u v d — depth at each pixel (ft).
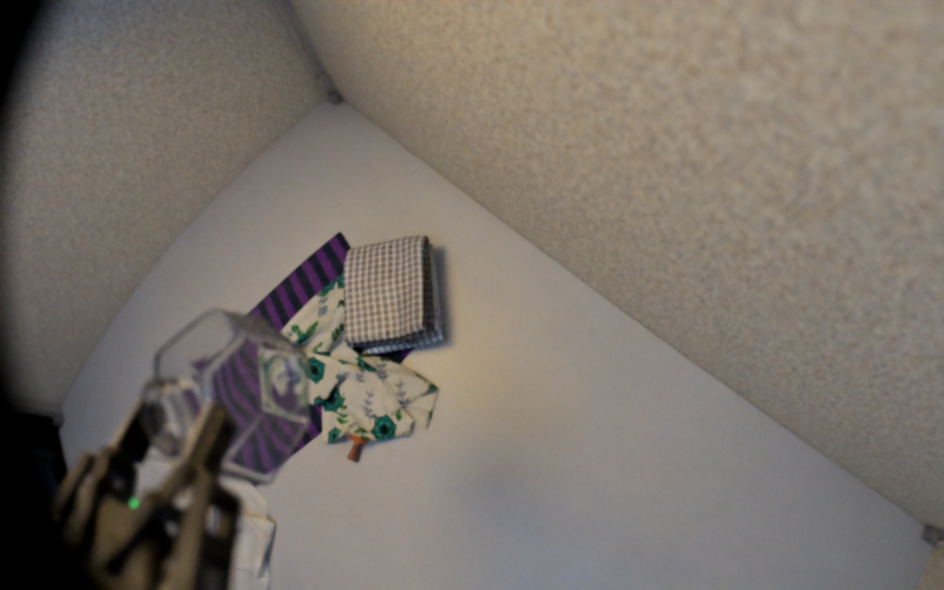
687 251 1.084
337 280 1.843
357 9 1.244
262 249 1.926
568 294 1.890
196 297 1.734
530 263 1.962
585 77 0.816
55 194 0.899
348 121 2.447
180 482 0.271
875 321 0.708
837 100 0.460
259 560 1.048
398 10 1.070
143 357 1.486
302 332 1.683
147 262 1.746
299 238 1.975
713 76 0.596
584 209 1.327
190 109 1.597
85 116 0.934
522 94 1.031
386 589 1.146
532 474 1.477
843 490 1.392
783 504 1.389
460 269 1.930
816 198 0.625
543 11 0.725
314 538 1.215
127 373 1.408
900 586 1.048
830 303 0.791
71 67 0.725
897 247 0.545
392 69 1.491
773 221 0.754
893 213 0.510
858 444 1.169
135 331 1.556
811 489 1.413
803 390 1.192
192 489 0.270
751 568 1.240
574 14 0.682
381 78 1.666
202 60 1.491
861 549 1.214
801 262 0.775
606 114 0.871
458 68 1.137
